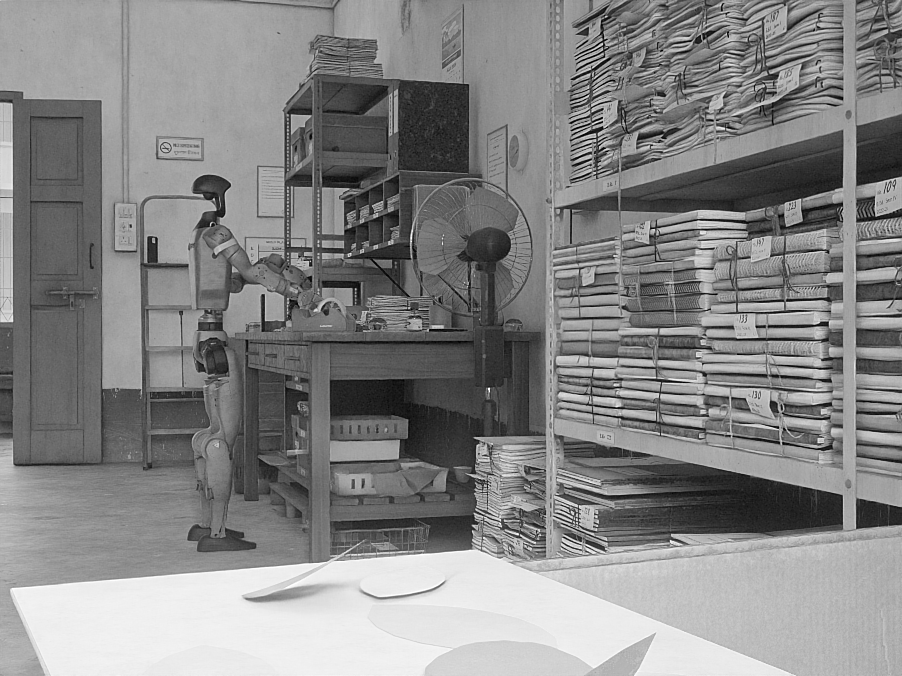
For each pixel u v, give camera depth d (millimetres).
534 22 4143
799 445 1734
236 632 682
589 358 2444
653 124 2209
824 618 1030
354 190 5384
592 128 2521
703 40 2027
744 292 1891
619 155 2314
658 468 2582
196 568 3885
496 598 769
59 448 6923
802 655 1019
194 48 7235
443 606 745
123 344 7123
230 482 4201
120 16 7111
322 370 3861
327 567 864
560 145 2664
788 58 1779
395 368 3949
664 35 2147
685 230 2143
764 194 2657
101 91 7081
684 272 2054
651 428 2178
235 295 7310
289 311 4559
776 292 1802
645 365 2200
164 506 5285
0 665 2747
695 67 2033
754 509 2785
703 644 661
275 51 7375
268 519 4913
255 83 7341
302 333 3808
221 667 599
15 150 6900
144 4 7150
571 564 930
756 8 1863
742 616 992
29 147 6905
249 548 4223
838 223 1713
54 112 6914
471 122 4819
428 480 4033
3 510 5166
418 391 5590
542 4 4070
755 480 2781
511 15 4366
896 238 1570
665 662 625
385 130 5932
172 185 7201
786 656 1012
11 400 9204
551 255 2659
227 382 4193
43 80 6988
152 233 7168
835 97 1739
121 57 7113
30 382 6913
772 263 1826
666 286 2152
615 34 2320
